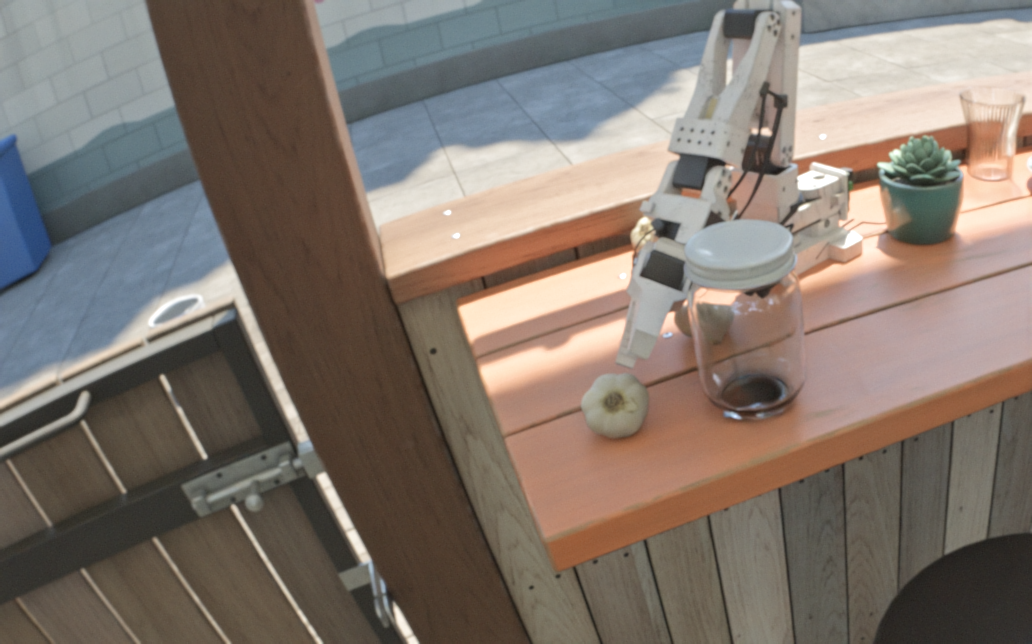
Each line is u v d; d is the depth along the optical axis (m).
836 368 0.681
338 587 1.051
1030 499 1.524
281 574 0.996
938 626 0.747
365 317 0.787
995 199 0.911
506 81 5.135
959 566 0.797
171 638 0.957
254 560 0.965
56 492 0.772
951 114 0.995
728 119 0.629
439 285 0.800
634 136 3.942
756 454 0.608
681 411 0.651
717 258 0.556
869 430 0.636
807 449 0.618
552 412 0.662
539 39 5.200
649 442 0.626
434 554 0.991
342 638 1.100
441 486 0.943
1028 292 0.755
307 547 0.995
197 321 0.772
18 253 3.679
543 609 1.140
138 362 0.732
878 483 1.307
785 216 0.740
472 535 1.002
